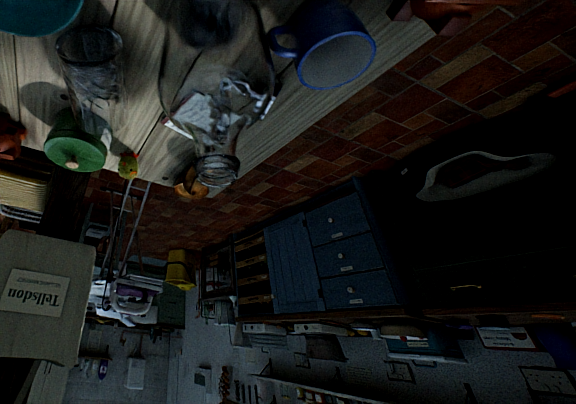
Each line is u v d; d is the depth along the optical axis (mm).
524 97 1311
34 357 670
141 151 672
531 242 1464
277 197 2364
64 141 524
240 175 720
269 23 384
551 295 1089
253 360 3025
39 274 760
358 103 1437
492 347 1425
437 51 1165
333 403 2156
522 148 1323
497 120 1441
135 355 4637
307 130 1640
